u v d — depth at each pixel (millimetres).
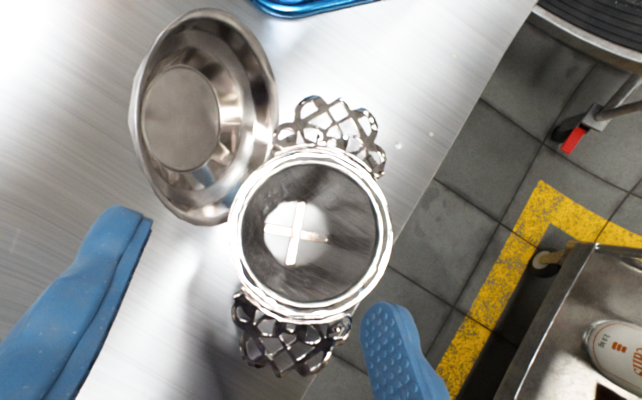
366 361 133
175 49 126
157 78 131
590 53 817
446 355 1015
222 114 167
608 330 863
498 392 864
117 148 169
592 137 1101
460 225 1037
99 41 170
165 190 131
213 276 172
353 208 165
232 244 147
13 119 164
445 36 192
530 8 199
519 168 1068
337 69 184
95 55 170
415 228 1020
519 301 1050
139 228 95
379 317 137
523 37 1088
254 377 172
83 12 170
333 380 973
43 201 164
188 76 145
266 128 175
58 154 166
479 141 1055
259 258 162
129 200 169
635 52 806
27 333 64
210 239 173
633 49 804
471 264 1036
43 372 60
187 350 169
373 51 187
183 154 150
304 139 154
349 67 185
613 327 865
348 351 981
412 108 188
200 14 118
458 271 1030
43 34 168
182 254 171
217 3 178
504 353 1037
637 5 802
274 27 181
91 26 170
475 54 194
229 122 169
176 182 142
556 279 897
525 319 1050
